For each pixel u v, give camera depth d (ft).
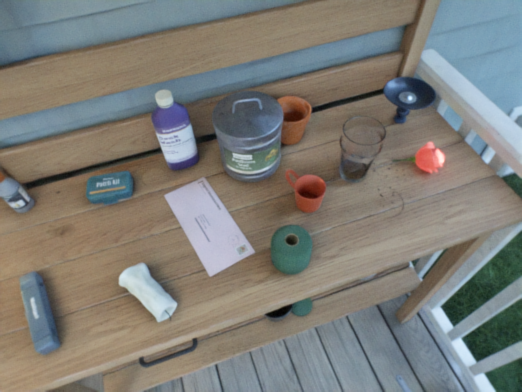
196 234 2.633
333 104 3.645
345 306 4.223
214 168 3.000
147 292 2.245
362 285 4.362
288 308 4.078
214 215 2.721
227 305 2.332
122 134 2.915
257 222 2.684
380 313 5.039
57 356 2.187
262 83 3.166
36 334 2.163
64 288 2.437
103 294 2.403
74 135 2.784
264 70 3.042
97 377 4.687
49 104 2.522
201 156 3.081
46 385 2.105
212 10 2.536
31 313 2.238
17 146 2.735
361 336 4.867
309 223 2.664
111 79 2.530
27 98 2.439
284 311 4.205
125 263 2.528
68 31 2.342
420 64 3.418
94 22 2.354
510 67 4.104
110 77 2.516
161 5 2.410
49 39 2.340
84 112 2.796
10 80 2.314
